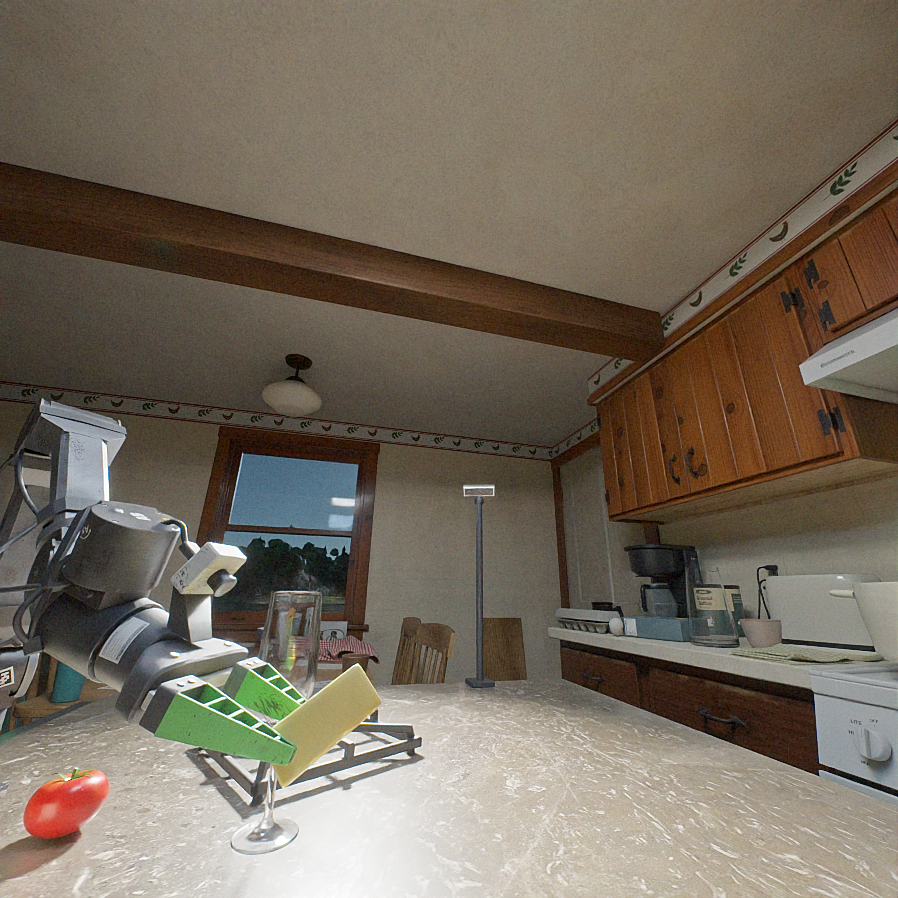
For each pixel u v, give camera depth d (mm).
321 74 900
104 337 1860
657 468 1605
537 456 3065
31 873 312
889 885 314
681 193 1153
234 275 1280
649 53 854
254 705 290
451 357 1978
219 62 880
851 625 993
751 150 1037
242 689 294
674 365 1575
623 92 923
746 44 835
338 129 1008
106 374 2182
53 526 349
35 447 455
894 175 936
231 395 2398
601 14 797
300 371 2125
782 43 832
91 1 786
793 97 923
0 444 2158
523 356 1960
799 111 950
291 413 1946
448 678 2407
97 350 1962
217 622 2219
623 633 1320
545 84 911
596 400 2060
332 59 873
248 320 1730
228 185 1152
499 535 2782
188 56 870
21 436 481
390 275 1323
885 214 970
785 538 1418
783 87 905
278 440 2553
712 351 1411
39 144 1046
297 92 933
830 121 968
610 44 841
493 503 2845
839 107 939
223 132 1017
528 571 2757
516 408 2505
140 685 231
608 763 549
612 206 1197
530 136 1017
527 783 487
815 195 1116
